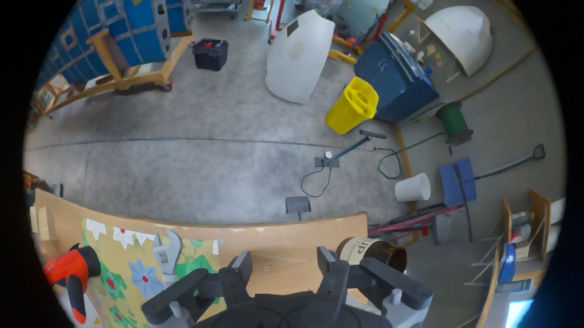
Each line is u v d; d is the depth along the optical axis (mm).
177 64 1157
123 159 772
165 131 981
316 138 1430
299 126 1406
